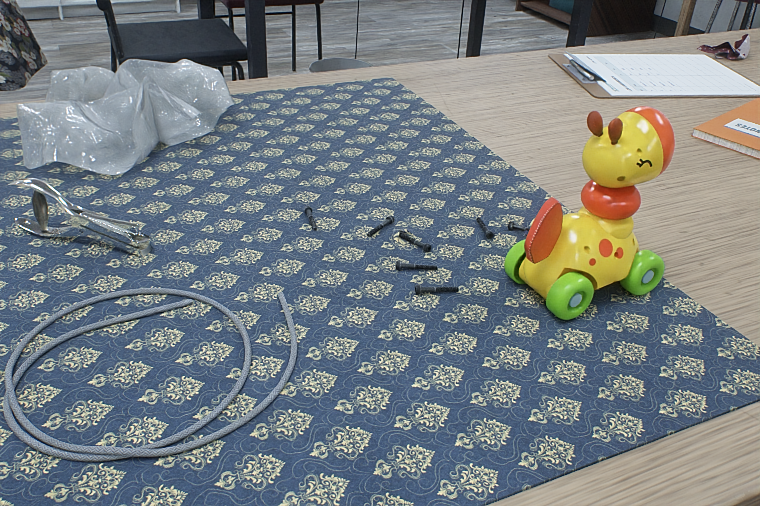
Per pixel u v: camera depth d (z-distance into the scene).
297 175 0.829
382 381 0.538
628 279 0.633
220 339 0.571
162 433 0.484
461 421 0.506
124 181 0.797
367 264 0.675
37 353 0.540
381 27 4.296
